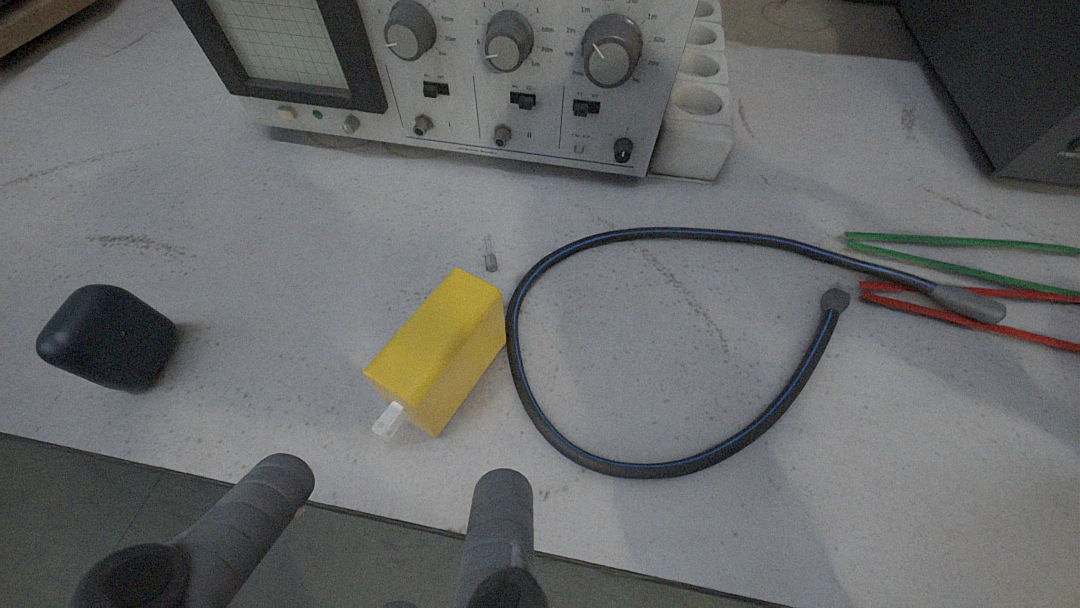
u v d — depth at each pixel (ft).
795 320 0.882
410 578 2.813
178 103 1.267
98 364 0.677
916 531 0.672
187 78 1.340
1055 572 0.644
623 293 0.913
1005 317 0.893
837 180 1.119
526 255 0.967
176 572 0.241
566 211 1.044
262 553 0.294
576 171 1.125
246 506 0.297
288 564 2.847
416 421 0.696
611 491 0.698
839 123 1.256
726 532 0.668
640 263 0.959
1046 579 0.639
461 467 0.715
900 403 0.787
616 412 0.771
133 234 0.986
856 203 1.073
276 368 0.809
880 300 0.891
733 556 0.650
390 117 1.040
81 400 0.770
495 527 0.293
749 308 0.897
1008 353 0.847
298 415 0.760
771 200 1.075
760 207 1.061
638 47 0.774
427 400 0.611
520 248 0.978
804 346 0.849
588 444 0.739
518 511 0.312
